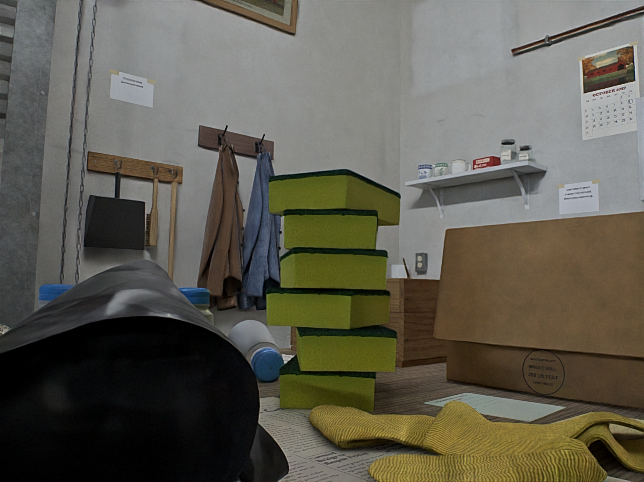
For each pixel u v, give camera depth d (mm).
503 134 3050
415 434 394
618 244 535
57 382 159
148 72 2526
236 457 149
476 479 288
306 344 495
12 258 2043
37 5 2138
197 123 2679
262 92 2940
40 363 161
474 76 3221
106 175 2378
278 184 547
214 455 159
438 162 3385
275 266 2724
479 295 643
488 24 3167
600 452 372
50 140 2232
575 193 2714
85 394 160
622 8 2582
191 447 166
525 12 2986
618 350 511
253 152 2862
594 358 554
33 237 2168
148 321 171
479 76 3195
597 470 292
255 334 695
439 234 3343
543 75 2885
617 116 2576
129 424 165
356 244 514
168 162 2570
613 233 541
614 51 2602
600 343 526
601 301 534
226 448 156
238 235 2655
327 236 517
